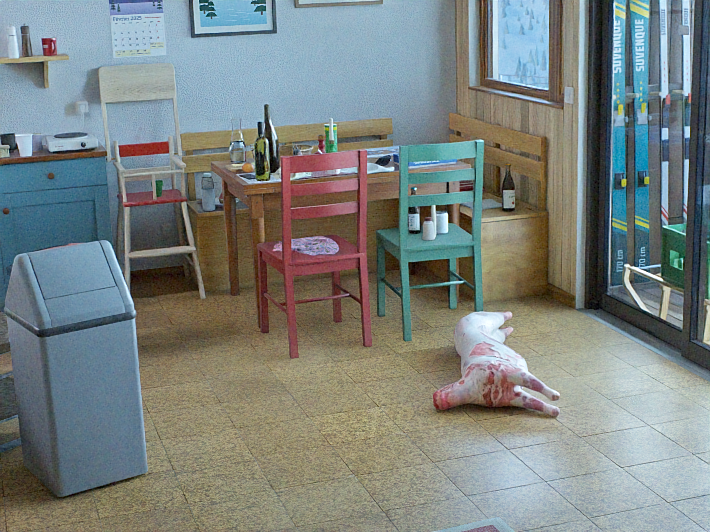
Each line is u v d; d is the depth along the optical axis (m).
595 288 5.996
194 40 6.643
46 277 3.950
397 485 4.061
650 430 4.455
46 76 6.350
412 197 5.465
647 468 4.124
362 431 4.542
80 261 4.036
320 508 3.907
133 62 6.565
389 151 6.480
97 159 6.222
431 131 7.227
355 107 7.036
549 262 6.252
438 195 5.482
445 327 5.803
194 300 6.429
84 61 6.479
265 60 6.799
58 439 3.973
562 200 6.040
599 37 5.677
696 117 4.930
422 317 5.978
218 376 5.212
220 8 6.638
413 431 4.525
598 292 5.990
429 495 3.975
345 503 3.938
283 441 4.472
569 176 5.932
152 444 4.485
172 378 5.206
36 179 6.146
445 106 7.218
